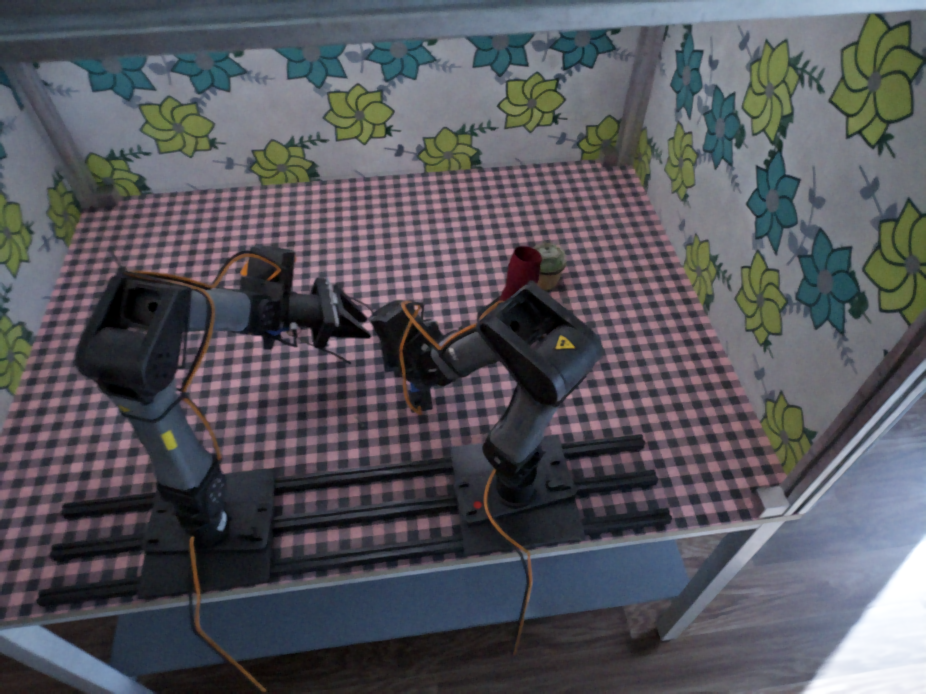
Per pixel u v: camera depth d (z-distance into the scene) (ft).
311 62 4.482
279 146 4.945
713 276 4.190
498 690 5.206
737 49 3.638
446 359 2.868
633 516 3.360
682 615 4.862
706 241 4.236
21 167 4.212
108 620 5.525
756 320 3.730
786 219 3.345
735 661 5.354
